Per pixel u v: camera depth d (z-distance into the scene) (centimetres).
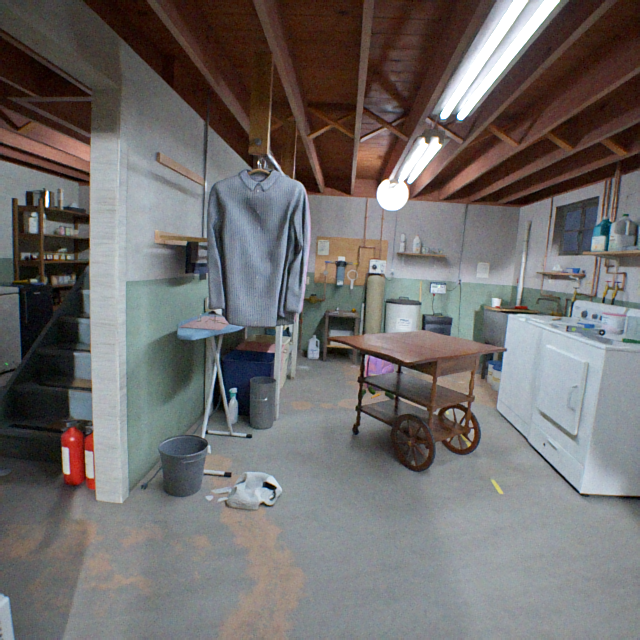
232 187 195.4
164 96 222.8
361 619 145.0
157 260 231.4
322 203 563.4
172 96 232.7
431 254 543.3
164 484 225.5
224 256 198.7
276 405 325.0
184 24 174.1
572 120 297.0
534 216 502.8
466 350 265.4
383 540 190.2
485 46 132.2
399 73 246.6
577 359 241.9
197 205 286.8
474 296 566.3
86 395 252.4
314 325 586.3
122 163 185.1
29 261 475.0
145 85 201.1
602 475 230.1
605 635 139.6
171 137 236.4
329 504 217.3
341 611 148.2
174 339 263.5
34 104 265.7
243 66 250.0
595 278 368.8
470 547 187.6
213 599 149.8
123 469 204.9
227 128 354.9
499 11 114.1
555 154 322.7
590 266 377.8
